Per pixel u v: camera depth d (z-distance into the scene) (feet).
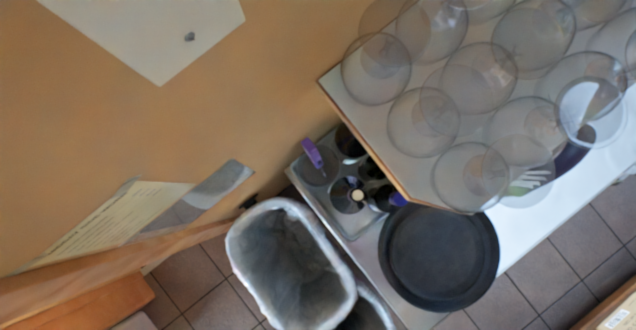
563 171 3.470
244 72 1.102
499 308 6.767
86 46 0.595
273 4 0.880
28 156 0.738
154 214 1.806
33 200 0.900
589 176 3.775
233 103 1.259
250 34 0.929
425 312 3.717
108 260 1.729
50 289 1.451
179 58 0.766
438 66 1.705
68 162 0.860
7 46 0.500
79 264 1.532
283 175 4.435
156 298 6.764
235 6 0.743
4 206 0.835
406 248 3.690
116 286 5.864
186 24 0.686
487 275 3.685
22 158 0.730
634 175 6.870
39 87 0.602
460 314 6.762
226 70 1.009
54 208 1.015
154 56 0.703
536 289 6.782
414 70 1.704
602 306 6.328
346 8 1.219
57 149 0.785
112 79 0.711
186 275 6.781
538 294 6.779
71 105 0.694
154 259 2.667
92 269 1.642
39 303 1.519
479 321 6.758
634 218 6.839
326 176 3.757
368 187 3.757
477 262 3.666
